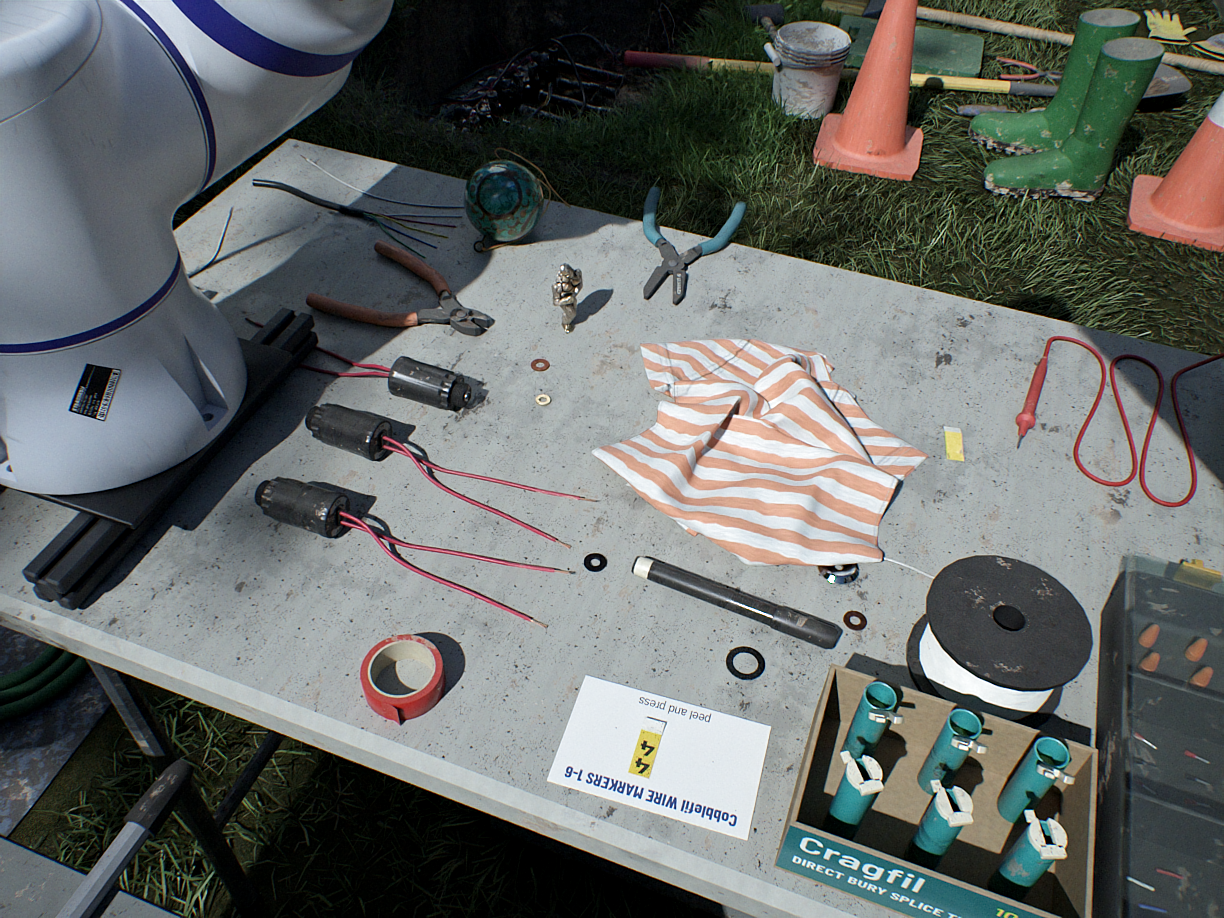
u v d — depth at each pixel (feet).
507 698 2.065
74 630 2.158
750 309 3.004
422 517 2.394
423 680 2.087
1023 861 1.679
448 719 2.027
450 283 3.041
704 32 9.979
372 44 9.963
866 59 8.040
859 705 1.854
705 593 2.223
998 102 9.307
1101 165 7.945
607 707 2.054
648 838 1.872
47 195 1.840
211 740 4.545
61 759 4.507
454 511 2.411
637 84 10.646
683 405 2.599
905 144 8.570
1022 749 1.896
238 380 2.422
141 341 2.144
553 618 2.207
